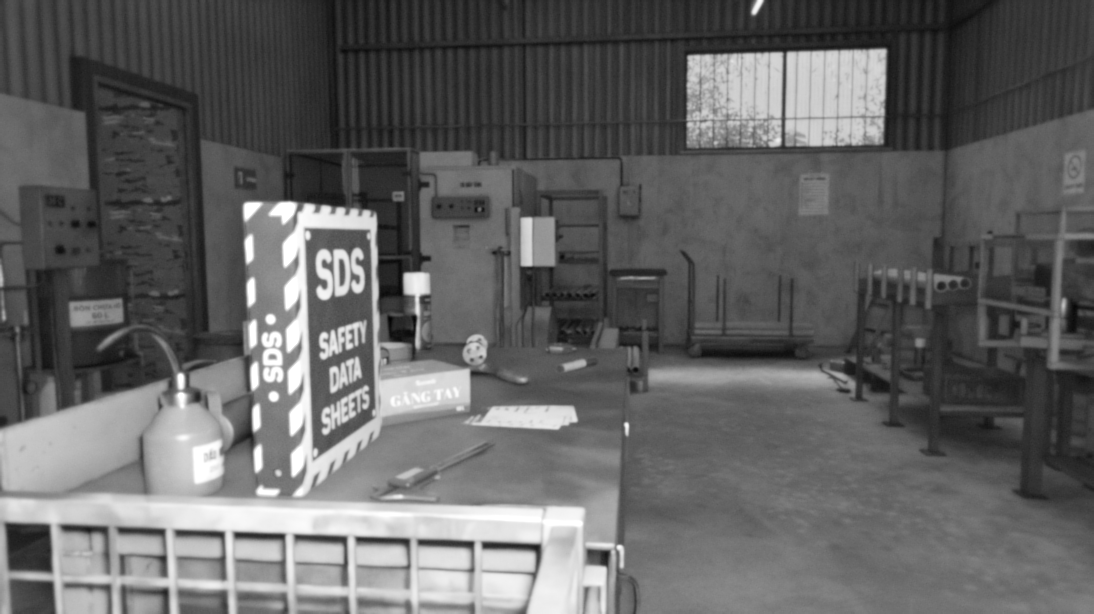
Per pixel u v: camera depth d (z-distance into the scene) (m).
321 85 7.780
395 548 0.726
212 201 5.624
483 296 6.618
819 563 2.581
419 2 7.829
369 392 0.998
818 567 2.549
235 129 6.082
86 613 0.768
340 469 0.889
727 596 2.347
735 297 7.705
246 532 0.707
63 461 0.805
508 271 6.573
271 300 0.779
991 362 4.363
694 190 7.657
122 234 5.651
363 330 0.975
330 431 0.868
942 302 3.729
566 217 7.828
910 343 5.540
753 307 7.694
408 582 0.791
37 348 3.632
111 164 5.615
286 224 0.770
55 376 3.365
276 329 0.781
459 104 7.852
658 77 7.604
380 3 7.852
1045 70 5.618
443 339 6.693
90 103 4.357
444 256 6.625
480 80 7.809
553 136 7.777
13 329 3.261
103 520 0.583
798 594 2.358
